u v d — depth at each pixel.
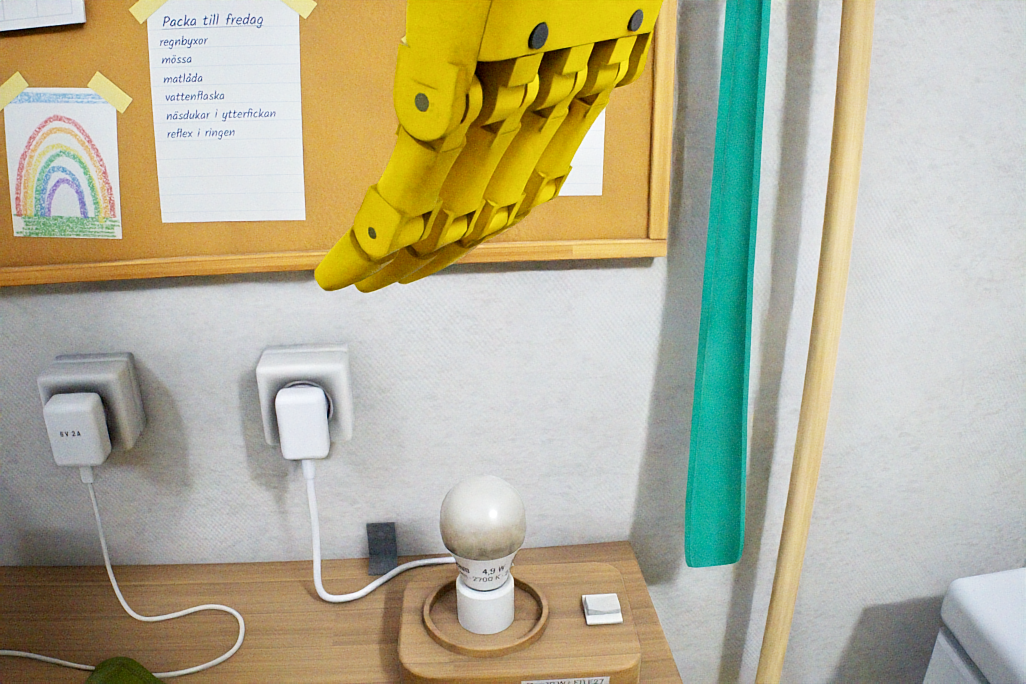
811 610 0.834
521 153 0.219
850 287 0.703
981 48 0.637
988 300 0.724
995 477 0.801
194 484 0.701
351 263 0.208
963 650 0.713
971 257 0.706
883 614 0.850
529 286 0.670
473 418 0.707
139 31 0.554
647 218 0.648
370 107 0.594
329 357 0.639
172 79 0.569
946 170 0.673
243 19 0.560
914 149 0.663
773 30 0.616
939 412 0.762
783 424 0.745
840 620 0.845
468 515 0.565
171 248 0.614
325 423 0.623
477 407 0.704
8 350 0.638
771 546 0.795
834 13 0.616
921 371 0.743
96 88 0.563
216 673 0.603
